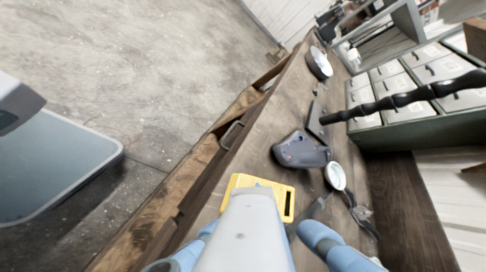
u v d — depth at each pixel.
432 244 0.363
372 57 1.278
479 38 0.518
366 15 1.580
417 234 0.390
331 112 0.554
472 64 0.457
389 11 0.821
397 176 0.511
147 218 0.629
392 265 0.381
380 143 0.558
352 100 0.673
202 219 0.162
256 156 0.243
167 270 0.070
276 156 0.244
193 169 0.813
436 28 0.983
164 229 0.284
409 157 0.528
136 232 0.595
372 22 0.881
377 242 0.432
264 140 0.268
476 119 0.369
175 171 0.772
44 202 0.464
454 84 0.240
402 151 0.557
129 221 0.606
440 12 1.070
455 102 0.392
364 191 0.501
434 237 0.368
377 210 0.482
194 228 0.155
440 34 0.847
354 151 0.574
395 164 0.542
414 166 0.499
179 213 0.313
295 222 0.246
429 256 0.354
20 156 0.464
